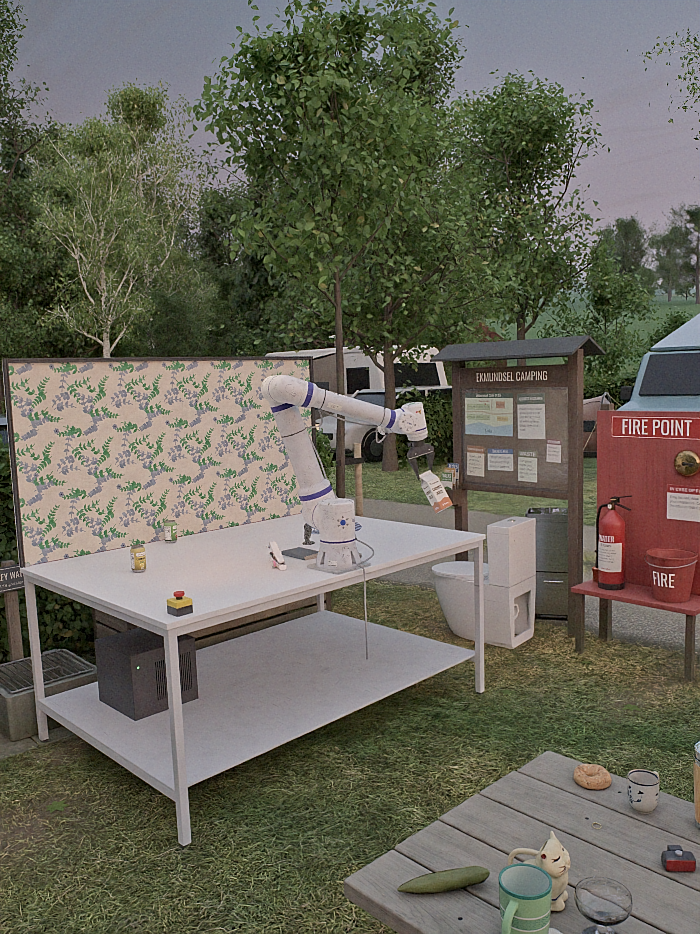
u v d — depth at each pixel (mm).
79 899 2540
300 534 4171
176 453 4168
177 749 2754
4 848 2836
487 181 21830
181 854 2769
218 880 2626
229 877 2632
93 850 2816
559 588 5258
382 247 12363
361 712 3916
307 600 5123
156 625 2734
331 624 4660
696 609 4091
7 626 4201
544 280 21287
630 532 4614
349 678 3806
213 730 3278
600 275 32407
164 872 2674
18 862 2750
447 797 3100
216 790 3216
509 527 4662
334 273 6282
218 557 3684
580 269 22950
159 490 4107
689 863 1446
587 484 11387
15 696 3688
